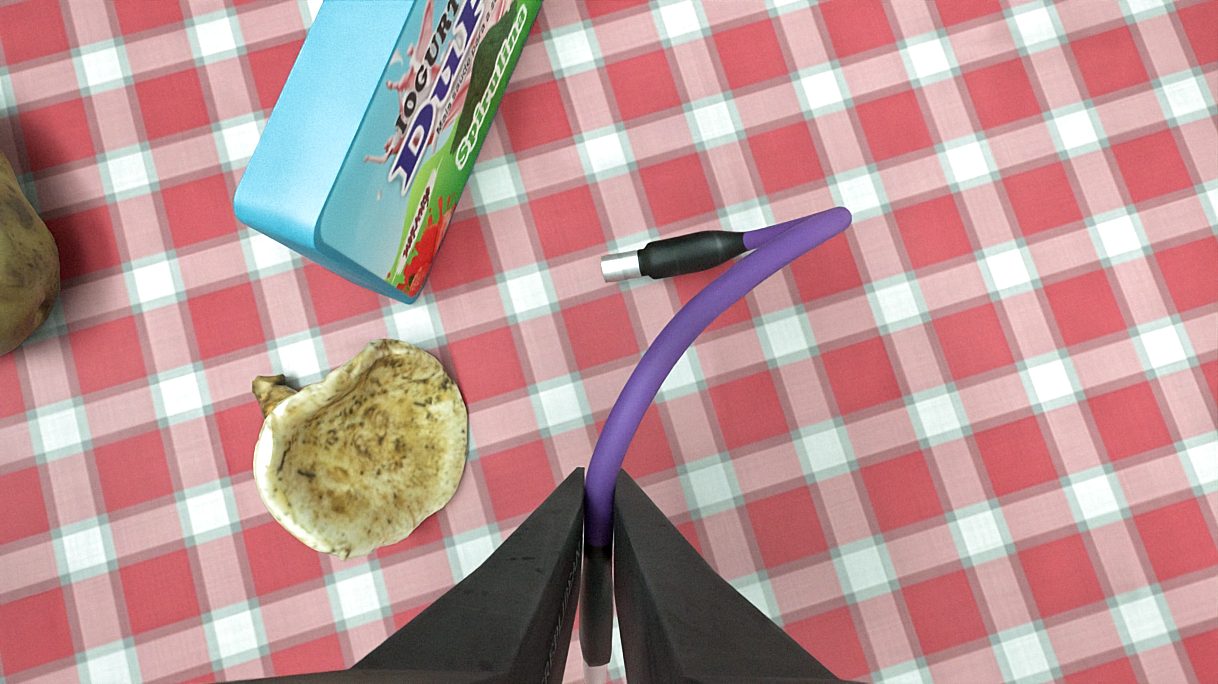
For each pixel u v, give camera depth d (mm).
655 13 225
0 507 206
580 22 225
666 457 208
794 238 118
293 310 213
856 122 221
